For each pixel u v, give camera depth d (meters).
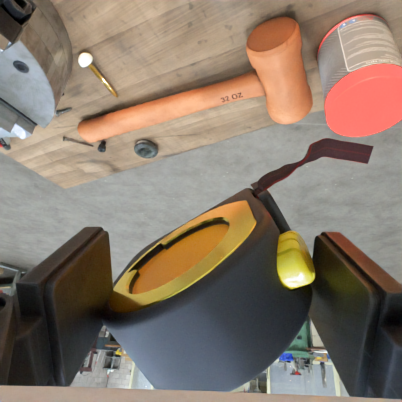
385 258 3.126
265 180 0.118
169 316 0.076
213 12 0.309
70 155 0.546
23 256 3.970
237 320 0.078
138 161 0.547
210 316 0.076
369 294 0.065
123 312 0.086
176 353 0.079
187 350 0.078
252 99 0.405
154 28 0.328
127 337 0.084
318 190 2.067
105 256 0.099
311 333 5.056
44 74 0.301
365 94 0.270
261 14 0.308
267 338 0.081
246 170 1.918
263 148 1.718
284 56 0.291
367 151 0.129
